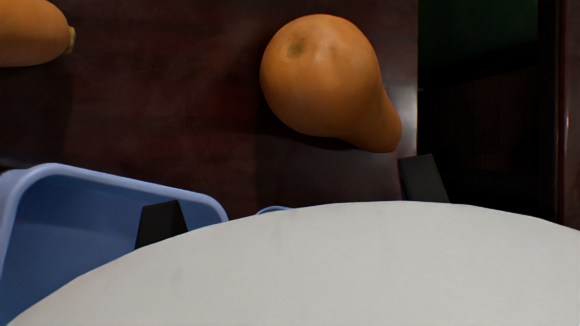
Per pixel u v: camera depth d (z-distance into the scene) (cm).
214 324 5.5
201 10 45.9
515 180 106.5
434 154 144.9
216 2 46.4
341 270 5.8
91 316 6.1
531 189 104.1
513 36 99.5
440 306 5.4
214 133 47.0
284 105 44.9
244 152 48.3
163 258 6.5
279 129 49.7
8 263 39.8
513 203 106.1
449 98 152.9
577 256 6.3
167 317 5.7
